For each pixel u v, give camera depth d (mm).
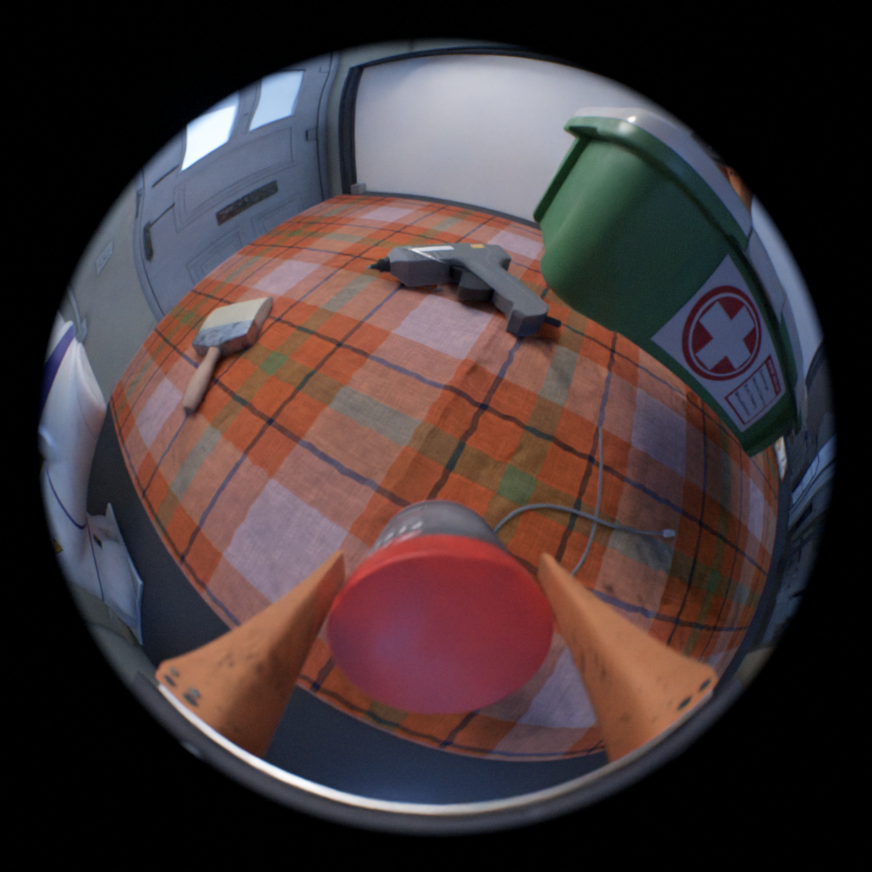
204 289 467
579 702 178
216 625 199
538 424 324
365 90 265
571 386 353
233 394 330
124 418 305
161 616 177
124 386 340
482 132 428
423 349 369
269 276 463
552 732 159
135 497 247
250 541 249
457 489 286
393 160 598
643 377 372
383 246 504
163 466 275
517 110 304
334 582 93
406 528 116
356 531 260
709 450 319
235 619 207
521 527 270
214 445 295
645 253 103
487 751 152
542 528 270
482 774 126
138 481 259
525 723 171
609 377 365
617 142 55
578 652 59
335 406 325
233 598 218
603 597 235
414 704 77
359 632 78
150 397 326
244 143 344
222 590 219
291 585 233
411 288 432
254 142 394
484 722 175
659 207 73
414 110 390
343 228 559
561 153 397
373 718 174
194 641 178
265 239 565
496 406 332
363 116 425
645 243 98
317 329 384
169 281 583
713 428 339
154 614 173
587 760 102
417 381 344
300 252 505
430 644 78
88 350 206
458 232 547
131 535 219
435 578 79
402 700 77
